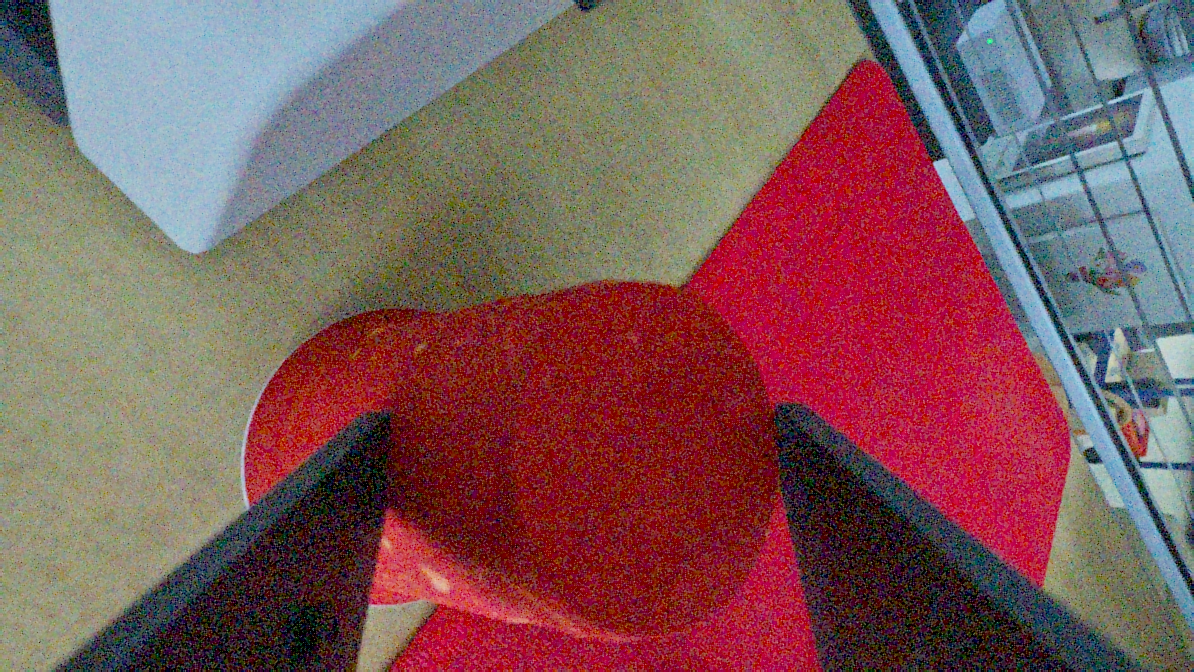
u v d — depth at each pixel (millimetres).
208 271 155
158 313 148
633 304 88
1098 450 499
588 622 77
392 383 105
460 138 201
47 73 115
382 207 183
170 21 79
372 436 91
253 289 160
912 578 60
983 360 395
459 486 81
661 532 85
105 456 139
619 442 83
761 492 97
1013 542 385
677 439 89
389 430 99
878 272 336
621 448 83
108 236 144
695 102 271
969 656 51
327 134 122
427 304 187
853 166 336
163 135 102
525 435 75
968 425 372
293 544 66
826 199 316
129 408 142
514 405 76
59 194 140
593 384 82
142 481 142
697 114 270
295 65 81
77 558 134
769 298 279
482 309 108
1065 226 728
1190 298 706
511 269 205
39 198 138
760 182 290
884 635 66
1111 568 476
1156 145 676
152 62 86
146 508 142
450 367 93
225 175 102
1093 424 486
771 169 296
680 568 86
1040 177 748
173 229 138
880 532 66
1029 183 764
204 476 149
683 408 90
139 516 141
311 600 71
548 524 75
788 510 96
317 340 163
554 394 78
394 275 182
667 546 85
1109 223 690
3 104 137
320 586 73
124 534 139
